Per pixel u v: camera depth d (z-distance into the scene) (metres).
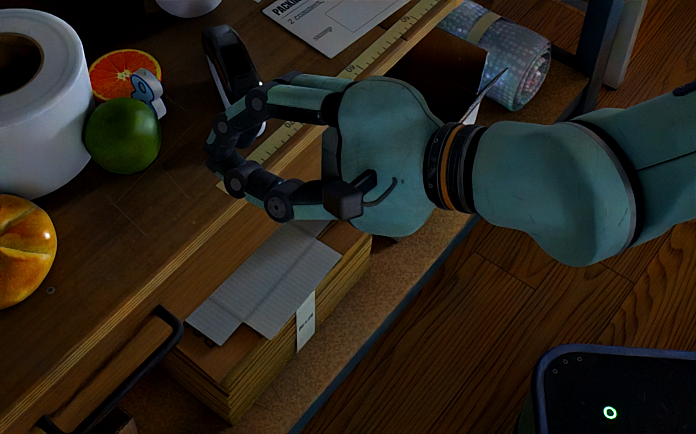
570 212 0.604
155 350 0.914
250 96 0.740
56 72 0.899
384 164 0.676
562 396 1.430
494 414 1.678
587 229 0.594
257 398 1.503
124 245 0.887
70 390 0.887
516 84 1.815
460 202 0.657
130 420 1.244
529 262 1.893
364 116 0.684
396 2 1.111
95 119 0.908
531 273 1.875
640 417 1.404
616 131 0.604
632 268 1.877
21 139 0.871
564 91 1.943
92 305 0.843
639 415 1.407
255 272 1.498
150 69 1.037
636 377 1.448
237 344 1.418
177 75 1.038
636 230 0.599
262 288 1.477
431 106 1.851
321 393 1.523
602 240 0.586
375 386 1.720
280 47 1.065
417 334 1.790
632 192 0.591
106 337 0.895
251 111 0.742
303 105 0.713
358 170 0.687
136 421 1.482
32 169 0.900
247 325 1.439
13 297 0.826
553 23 2.371
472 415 1.678
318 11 1.103
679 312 1.808
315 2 1.114
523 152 0.628
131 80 0.966
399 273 1.655
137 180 0.939
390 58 1.055
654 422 1.399
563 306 1.823
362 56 1.051
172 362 1.489
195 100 1.012
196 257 0.962
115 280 0.861
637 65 2.263
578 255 0.608
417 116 0.683
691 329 1.783
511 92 1.827
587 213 0.591
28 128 0.867
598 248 0.590
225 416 1.465
